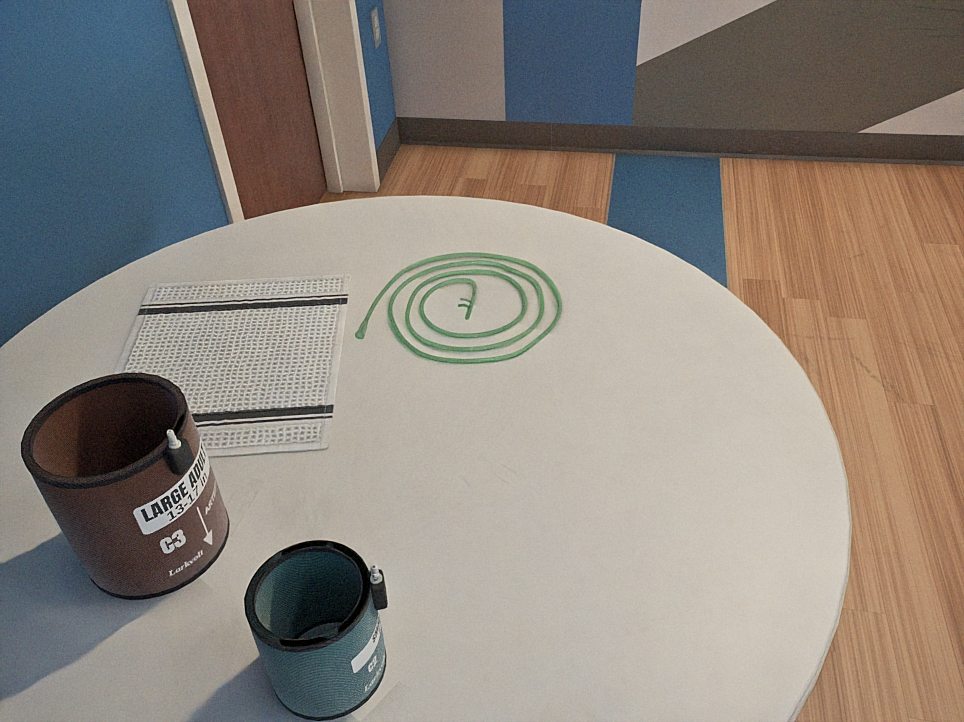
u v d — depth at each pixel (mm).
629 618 806
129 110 1491
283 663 688
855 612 1633
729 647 780
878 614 1628
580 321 1146
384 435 1000
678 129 2954
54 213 1321
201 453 825
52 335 1170
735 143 2951
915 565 1707
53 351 1144
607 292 1192
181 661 793
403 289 1218
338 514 914
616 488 925
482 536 884
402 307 1186
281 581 749
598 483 932
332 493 937
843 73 2746
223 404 1047
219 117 2133
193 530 829
